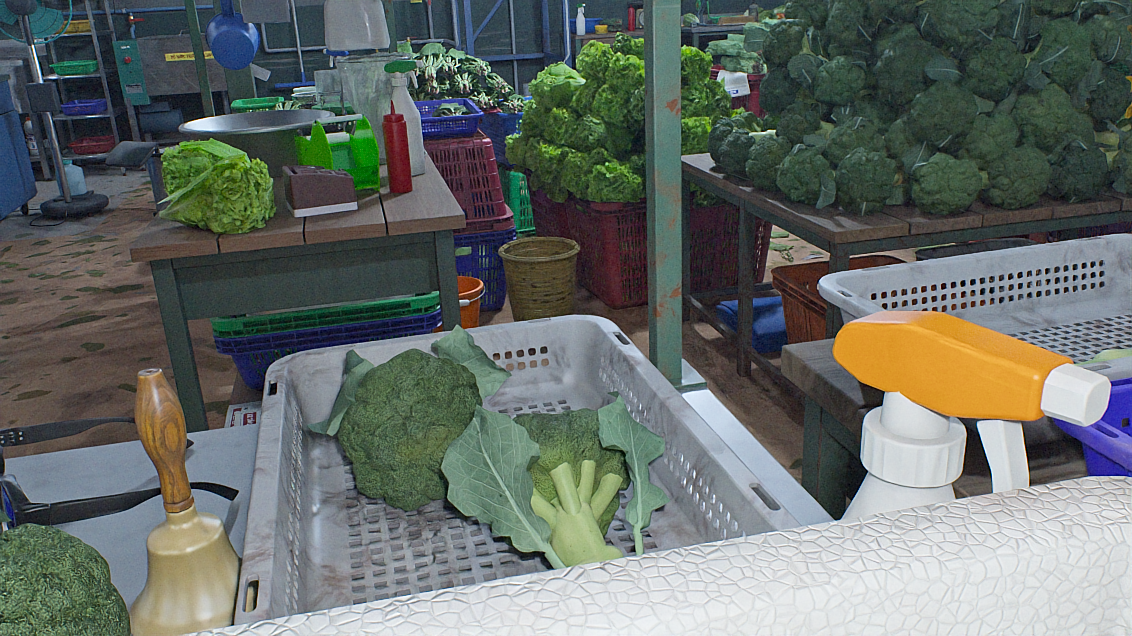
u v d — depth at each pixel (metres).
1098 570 0.243
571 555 0.521
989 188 2.347
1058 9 2.313
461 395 0.628
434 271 1.981
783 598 0.225
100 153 6.685
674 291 0.821
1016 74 2.278
